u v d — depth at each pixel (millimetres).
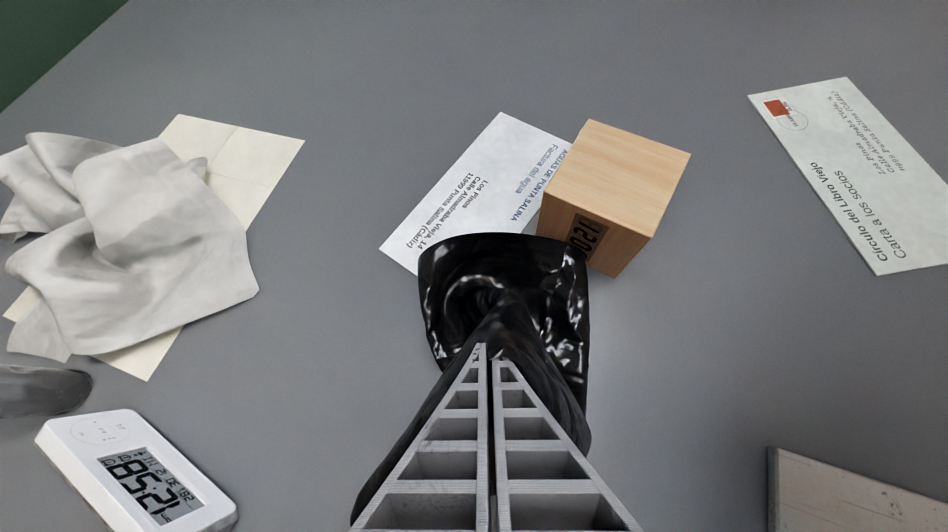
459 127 387
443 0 493
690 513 224
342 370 286
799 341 260
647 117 366
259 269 335
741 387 251
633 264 299
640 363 265
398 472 89
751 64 382
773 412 243
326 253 335
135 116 454
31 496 269
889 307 264
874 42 377
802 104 349
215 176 393
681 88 378
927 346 250
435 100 409
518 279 292
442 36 459
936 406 235
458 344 276
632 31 425
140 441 258
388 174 369
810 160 321
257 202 371
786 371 253
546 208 260
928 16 385
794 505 213
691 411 248
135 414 281
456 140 379
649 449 241
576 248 275
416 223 336
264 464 262
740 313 273
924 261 273
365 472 253
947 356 246
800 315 268
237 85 459
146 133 437
